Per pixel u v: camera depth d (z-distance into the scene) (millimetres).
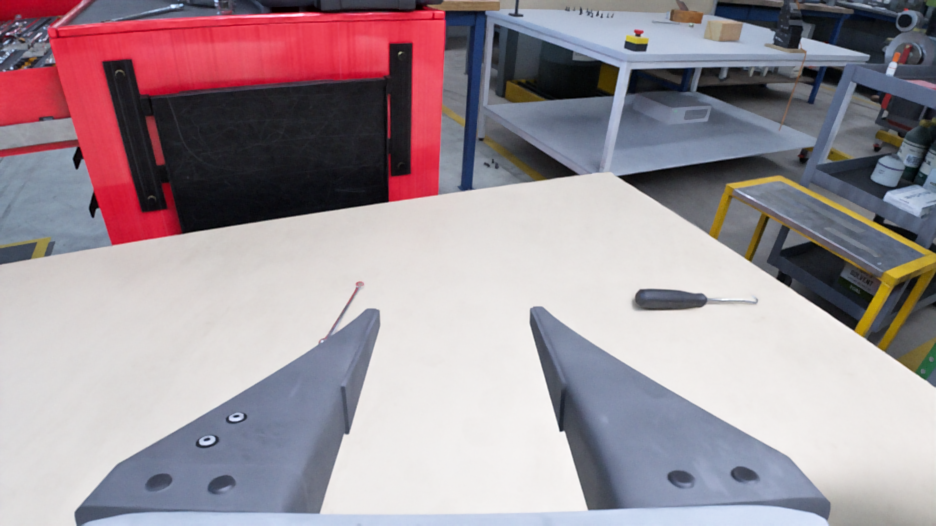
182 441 101
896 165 1767
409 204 886
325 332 605
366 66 867
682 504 83
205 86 775
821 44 2930
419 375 557
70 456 440
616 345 617
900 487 462
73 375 519
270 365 555
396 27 854
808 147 3341
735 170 3205
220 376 536
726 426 105
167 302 630
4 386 497
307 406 116
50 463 431
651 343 623
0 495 400
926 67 1811
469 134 2524
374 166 936
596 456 100
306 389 124
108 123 741
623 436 103
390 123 937
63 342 558
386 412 513
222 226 871
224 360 556
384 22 841
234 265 705
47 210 2287
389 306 653
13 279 646
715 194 2868
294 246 755
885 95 2781
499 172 2916
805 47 2731
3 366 520
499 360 584
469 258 756
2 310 594
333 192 928
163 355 555
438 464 467
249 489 88
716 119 3315
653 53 2093
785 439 509
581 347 148
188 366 544
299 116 832
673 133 2991
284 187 883
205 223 855
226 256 722
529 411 525
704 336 640
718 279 750
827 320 682
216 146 799
